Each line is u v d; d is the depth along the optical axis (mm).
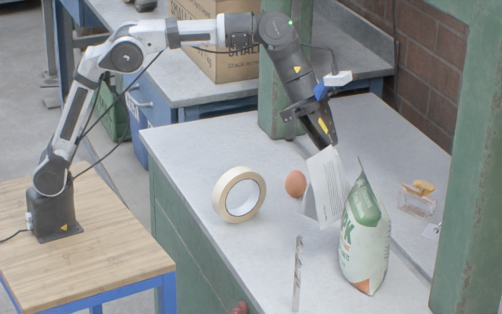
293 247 1695
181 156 1992
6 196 1842
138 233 1724
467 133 1319
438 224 1759
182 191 1867
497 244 1389
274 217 1782
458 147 1349
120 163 3280
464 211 1369
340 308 1541
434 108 2197
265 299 1564
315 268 1639
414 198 1841
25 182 1889
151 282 1639
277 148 2021
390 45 2301
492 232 1371
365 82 2348
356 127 2110
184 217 1953
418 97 2256
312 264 1649
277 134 2042
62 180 1640
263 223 1764
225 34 1541
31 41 4782
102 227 1742
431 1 1332
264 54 1986
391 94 2381
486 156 1287
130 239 1707
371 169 1942
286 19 1479
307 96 1508
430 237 1716
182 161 1973
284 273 1627
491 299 1454
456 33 2037
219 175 1921
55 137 1616
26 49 4686
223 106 2236
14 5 5294
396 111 2231
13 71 4441
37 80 4047
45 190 1651
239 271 1633
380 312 1530
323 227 1601
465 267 1398
